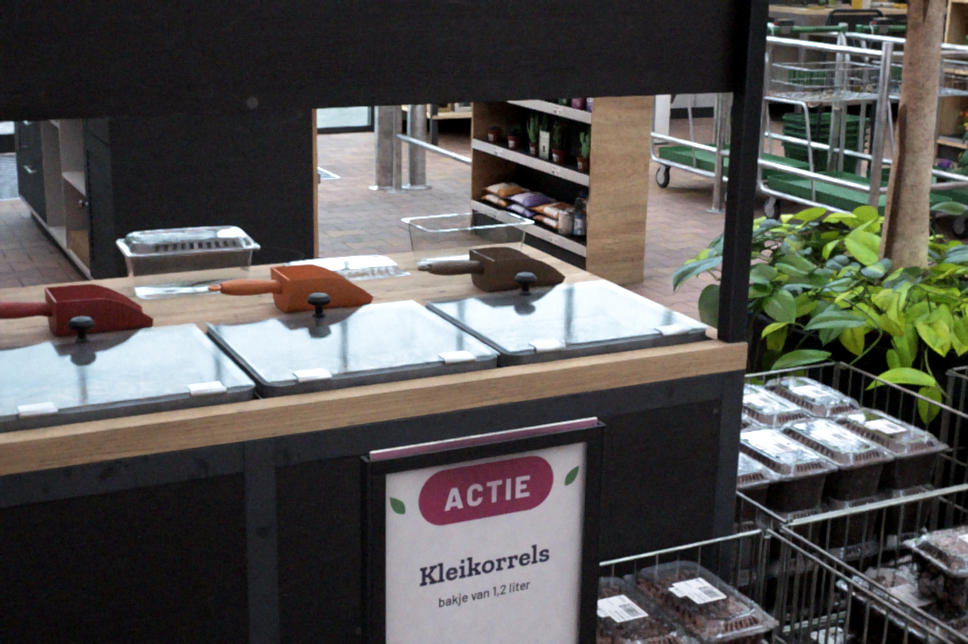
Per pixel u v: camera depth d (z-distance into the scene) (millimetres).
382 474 1121
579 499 1221
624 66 1819
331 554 1774
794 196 7784
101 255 5199
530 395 1844
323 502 1750
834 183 6640
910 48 3013
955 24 9285
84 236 5753
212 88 1588
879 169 6370
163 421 1629
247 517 1708
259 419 1681
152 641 1695
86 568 1634
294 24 1611
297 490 1730
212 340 1931
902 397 2690
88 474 1604
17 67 1489
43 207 6335
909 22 3004
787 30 7209
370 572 1139
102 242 5163
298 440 1712
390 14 1660
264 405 1689
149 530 1656
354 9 1638
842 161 7488
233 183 5049
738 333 1979
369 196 7770
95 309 1935
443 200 7698
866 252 3337
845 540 2119
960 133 9553
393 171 7855
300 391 1738
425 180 8044
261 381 1737
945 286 3112
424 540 1161
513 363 1869
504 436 1170
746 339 3154
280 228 5173
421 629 1183
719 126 7413
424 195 7829
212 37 1573
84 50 1515
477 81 1732
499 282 2215
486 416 1822
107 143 4857
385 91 1682
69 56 1510
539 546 1215
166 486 1652
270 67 1612
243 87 1604
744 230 1936
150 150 4886
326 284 2078
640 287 5920
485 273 2224
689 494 2010
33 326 1995
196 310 2093
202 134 4953
